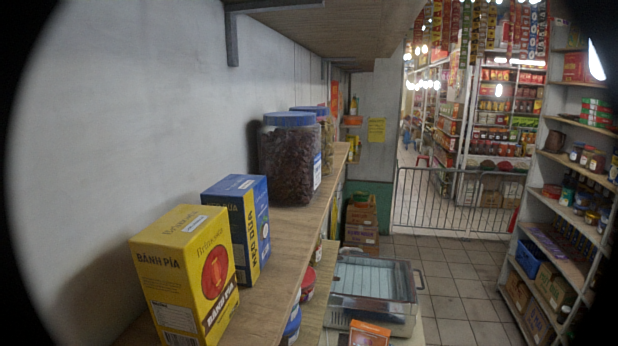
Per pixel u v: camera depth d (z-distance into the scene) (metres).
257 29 0.605
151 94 0.318
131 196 0.299
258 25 0.608
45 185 0.200
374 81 3.079
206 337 0.256
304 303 0.752
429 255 3.193
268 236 0.428
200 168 0.433
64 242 0.219
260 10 0.460
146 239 0.230
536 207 2.216
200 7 0.393
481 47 2.765
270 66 0.702
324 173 0.827
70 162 0.223
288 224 0.543
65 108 0.214
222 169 0.500
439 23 2.788
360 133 3.299
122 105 0.277
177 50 0.355
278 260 0.430
